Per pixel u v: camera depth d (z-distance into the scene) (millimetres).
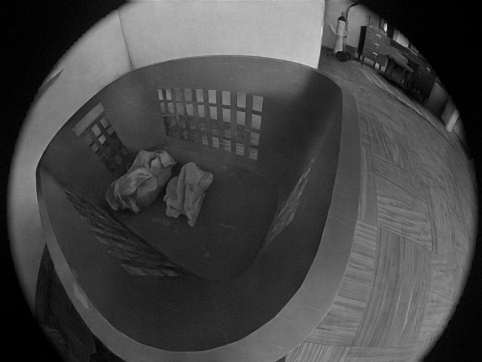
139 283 132
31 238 206
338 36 992
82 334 217
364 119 572
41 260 244
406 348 165
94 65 241
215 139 500
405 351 161
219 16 209
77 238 112
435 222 327
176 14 198
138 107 388
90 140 397
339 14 873
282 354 50
